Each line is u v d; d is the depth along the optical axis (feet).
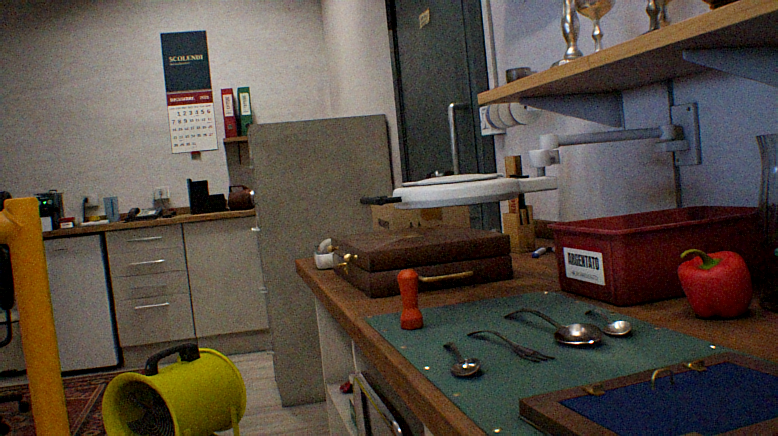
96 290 13.396
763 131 3.271
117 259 13.435
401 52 9.527
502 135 6.465
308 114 15.889
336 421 5.903
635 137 3.749
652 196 4.251
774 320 2.390
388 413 2.934
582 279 3.130
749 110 3.347
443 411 1.855
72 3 14.595
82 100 14.754
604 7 3.321
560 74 3.445
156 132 15.148
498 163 6.639
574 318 2.718
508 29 6.048
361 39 11.994
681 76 3.796
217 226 13.845
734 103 3.445
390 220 5.202
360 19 11.894
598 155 4.830
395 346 2.560
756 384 1.617
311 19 15.790
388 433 4.170
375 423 4.149
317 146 10.471
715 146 3.628
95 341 13.436
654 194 4.228
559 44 5.184
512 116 5.273
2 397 10.971
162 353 8.358
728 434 1.352
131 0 14.873
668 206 4.101
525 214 4.871
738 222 2.977
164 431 8.112
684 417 1.472
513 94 4.063
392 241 4.033
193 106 15.280
